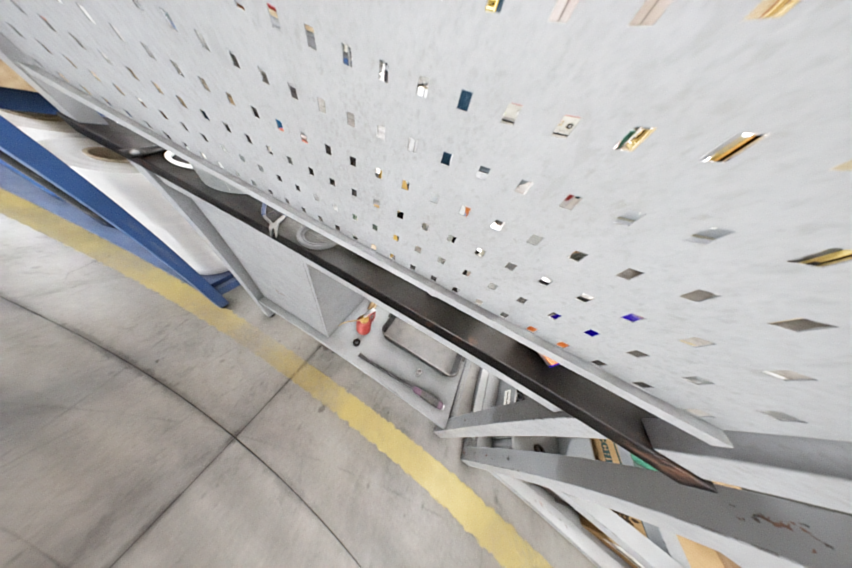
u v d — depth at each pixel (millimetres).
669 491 362
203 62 262
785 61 115
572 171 155
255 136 293
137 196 801
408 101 176
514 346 336
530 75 138
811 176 129
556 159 154
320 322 862
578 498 541
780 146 126
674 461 277
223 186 452
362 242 324
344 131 221
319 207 322
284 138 269
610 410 300
